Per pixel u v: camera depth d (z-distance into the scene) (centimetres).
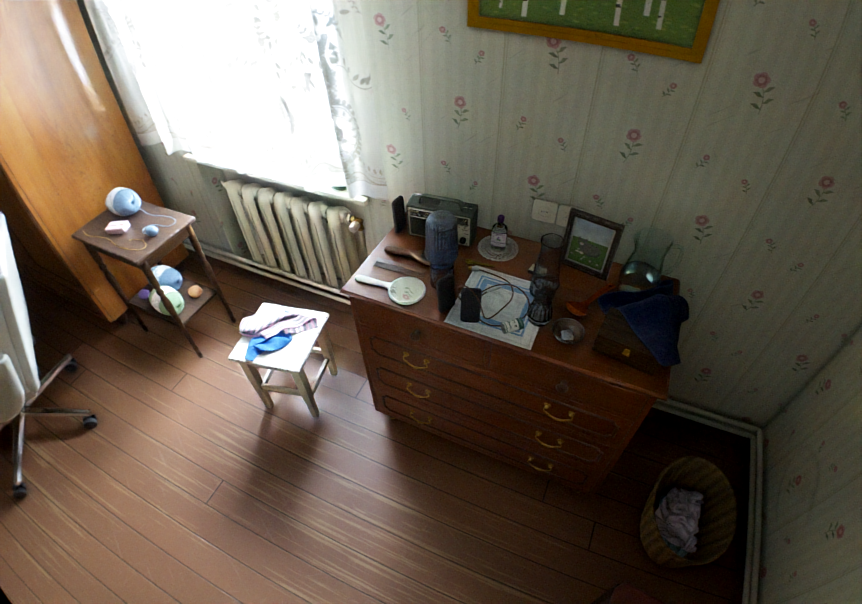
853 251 120.1
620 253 155.4
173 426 201.3
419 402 174.4
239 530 170.4
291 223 241.3
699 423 195.7
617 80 118.8
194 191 235.4
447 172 162.0
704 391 182.5
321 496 180.7
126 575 155.7
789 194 118.6
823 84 97.8
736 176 122.1
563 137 136.1
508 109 137.2
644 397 119.7
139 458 189.8
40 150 173.6
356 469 188.8
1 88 149.8
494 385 145.1
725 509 155.5
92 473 183.6
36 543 159.7
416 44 134.7
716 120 114.8
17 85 155.7
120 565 158.0
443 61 135.0
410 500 179.9
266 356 178.4
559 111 131.2
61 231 193.0
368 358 167.2
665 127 121.8
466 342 135.6
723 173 123.1
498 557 164.6
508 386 141.3
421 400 172.6
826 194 113.9
